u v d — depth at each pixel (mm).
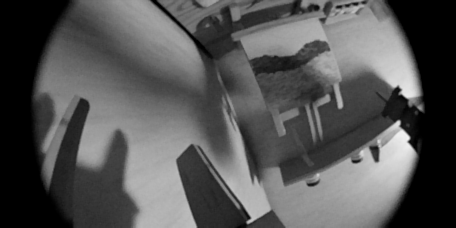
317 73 408
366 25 487
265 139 655
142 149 131
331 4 377
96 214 57
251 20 446
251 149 671
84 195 56
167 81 227
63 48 62
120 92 125
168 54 260
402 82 431
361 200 506
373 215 465
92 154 76
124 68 138
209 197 74
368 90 514
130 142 119
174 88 242
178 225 124
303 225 594
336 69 398
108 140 96
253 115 668
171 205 132
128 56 149
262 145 658
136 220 85
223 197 70
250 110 671
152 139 151
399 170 431
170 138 183
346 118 554
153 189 121
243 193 361
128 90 137
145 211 99
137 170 114
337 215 543
